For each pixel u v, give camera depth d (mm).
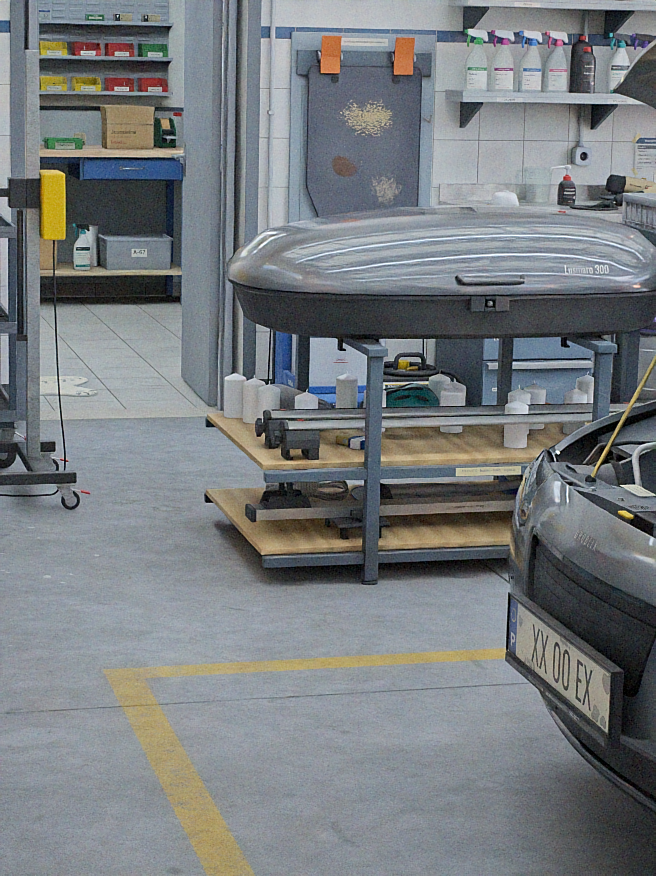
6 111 8326
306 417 6258
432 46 8686
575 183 8980
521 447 6356
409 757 4679
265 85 8565
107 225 12533
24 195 7011
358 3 8597
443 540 6232
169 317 11745
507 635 4097
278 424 6236
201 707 4992
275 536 6234
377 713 4978
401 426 6163
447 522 6464
